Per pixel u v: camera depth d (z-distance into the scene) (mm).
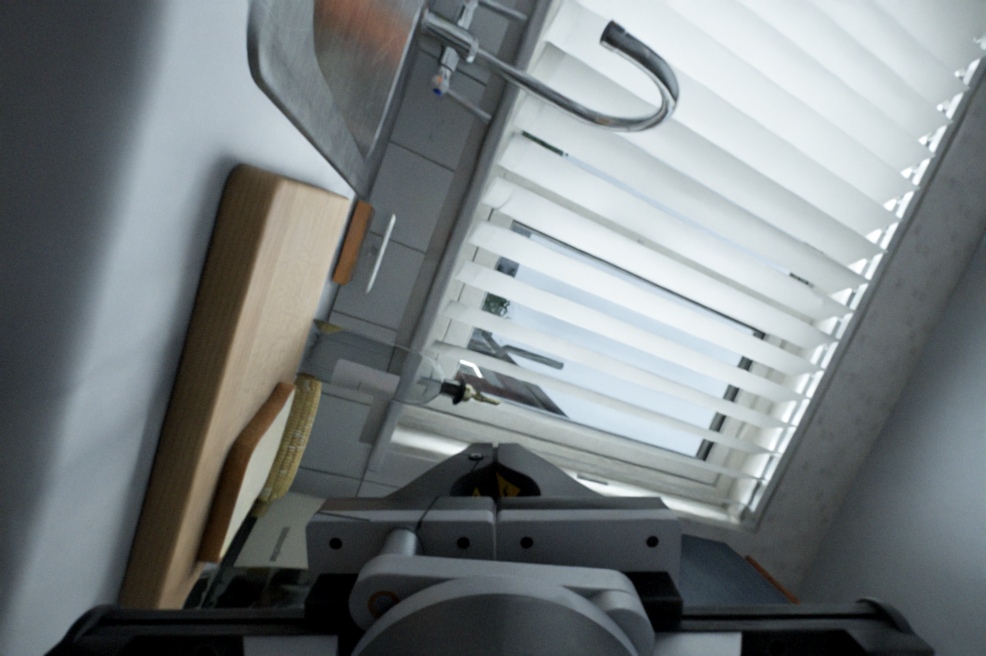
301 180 278
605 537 90
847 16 844
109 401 145
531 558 91
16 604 134
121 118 111
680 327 954
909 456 1039
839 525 1128
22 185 106
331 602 83
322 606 83
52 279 112
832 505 1129
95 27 103
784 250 936
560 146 796
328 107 272
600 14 751
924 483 997
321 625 83
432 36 551
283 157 230
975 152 977
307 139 258
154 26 109
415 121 662
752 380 984
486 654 52
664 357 963
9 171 104
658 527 90
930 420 1024
